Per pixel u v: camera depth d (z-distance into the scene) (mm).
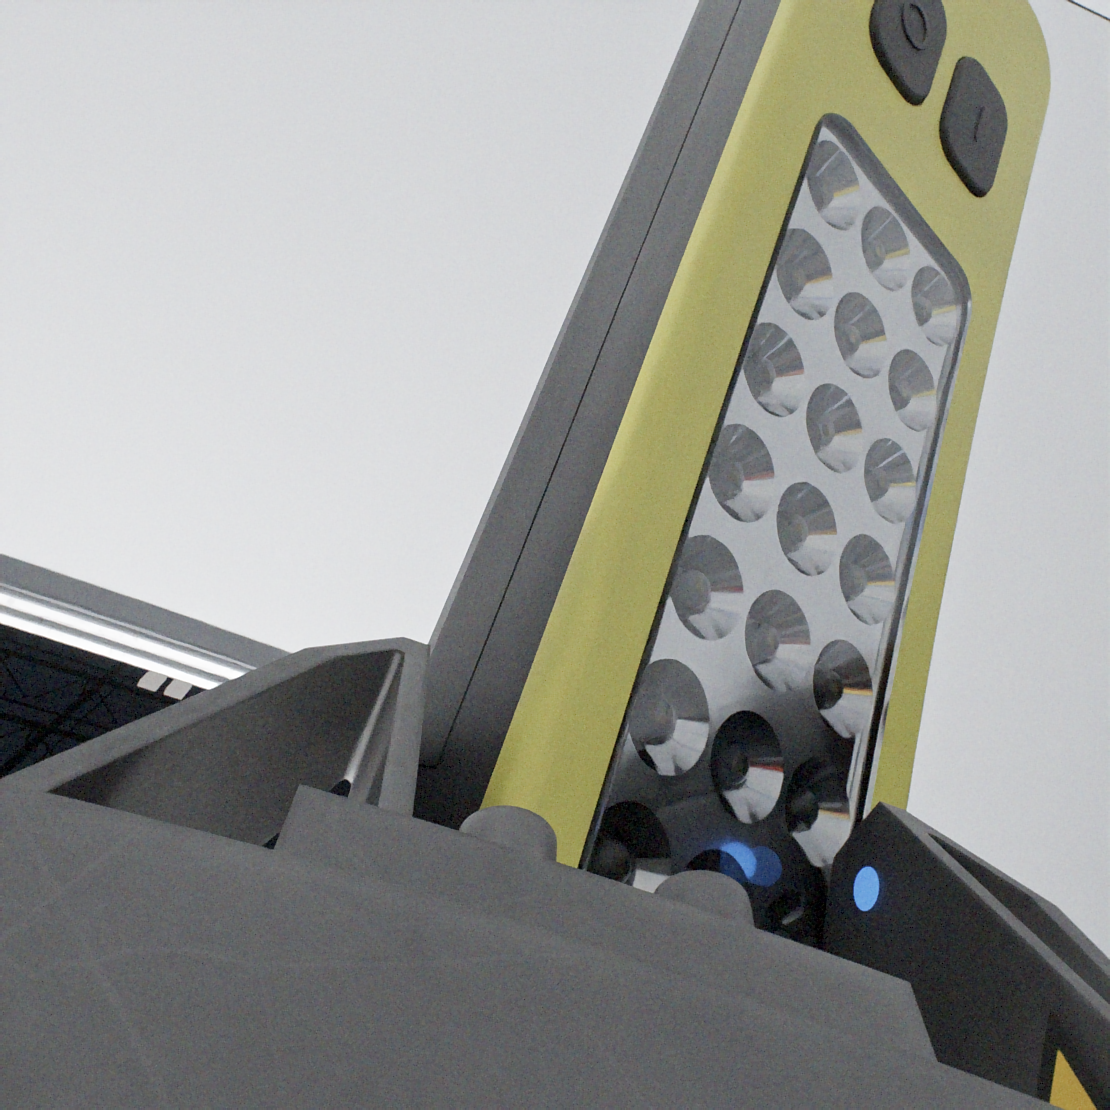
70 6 569
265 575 643
